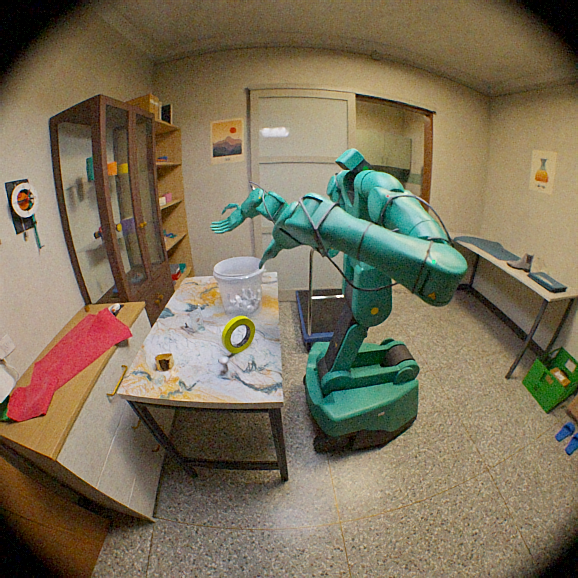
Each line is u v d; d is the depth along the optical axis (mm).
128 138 875
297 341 2006
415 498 829
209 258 2294
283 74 1509
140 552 519
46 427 380
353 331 984
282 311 2401
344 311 1039
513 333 1911
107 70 772
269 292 1169
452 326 2108
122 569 418
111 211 858
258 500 887
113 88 904
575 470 583
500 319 2149
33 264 631
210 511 801
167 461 1013
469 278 2704
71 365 619
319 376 1156
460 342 1888
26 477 312
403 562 545
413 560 542
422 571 484
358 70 1509
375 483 949
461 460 957
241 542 677
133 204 1059
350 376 1074
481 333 1971
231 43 1273
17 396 394
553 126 968
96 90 762
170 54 1225
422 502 800
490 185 2040
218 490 914
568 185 1031
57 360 614
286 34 1252
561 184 1101
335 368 1076
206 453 1104
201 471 999
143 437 838
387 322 2214
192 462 862
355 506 847
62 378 556
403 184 4167
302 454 1138
